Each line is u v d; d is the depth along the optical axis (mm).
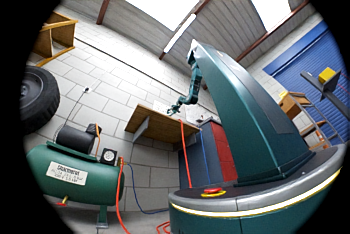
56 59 656
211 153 868
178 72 2901
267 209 60
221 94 301
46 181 181
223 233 64
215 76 349
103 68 1152
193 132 1069
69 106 643
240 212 72
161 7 1648
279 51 2130
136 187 713
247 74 406
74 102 696
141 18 1797
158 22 1908
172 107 987
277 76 2192
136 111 734
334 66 927
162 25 1977
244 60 2831
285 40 1994
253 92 261
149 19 1835
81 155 383
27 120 241
